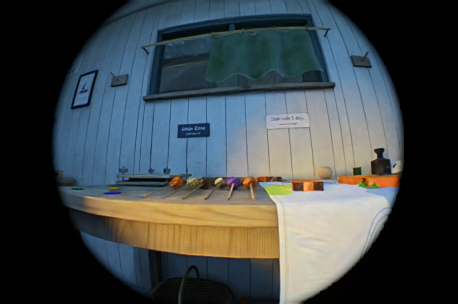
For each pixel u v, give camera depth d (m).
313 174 0.792
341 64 0.876
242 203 0.259
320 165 0.795
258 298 0.709
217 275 0.760
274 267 0.733
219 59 0.930
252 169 0.837
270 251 0.263
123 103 1.022
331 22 0.938
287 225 0.224
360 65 0.842
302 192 0.347
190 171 0.878
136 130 0.970
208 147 0.889
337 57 0.887
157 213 0.259
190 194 0.336
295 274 0.209
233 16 1.039
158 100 0.987
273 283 0.717
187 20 1.087
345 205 0.220
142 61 1.067
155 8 1.172
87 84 1.109
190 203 0.264
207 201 0.281
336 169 0.780
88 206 0.279
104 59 1.138
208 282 0.634
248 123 0.884
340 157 0.788
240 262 0.759
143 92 1.014
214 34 0.938
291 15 1.007
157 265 0.723
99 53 1.166
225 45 0.922
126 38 1.145
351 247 0.204
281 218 0.227
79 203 0.283
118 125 0.996
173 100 0.972
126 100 1.025
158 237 0.292
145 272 0.805
